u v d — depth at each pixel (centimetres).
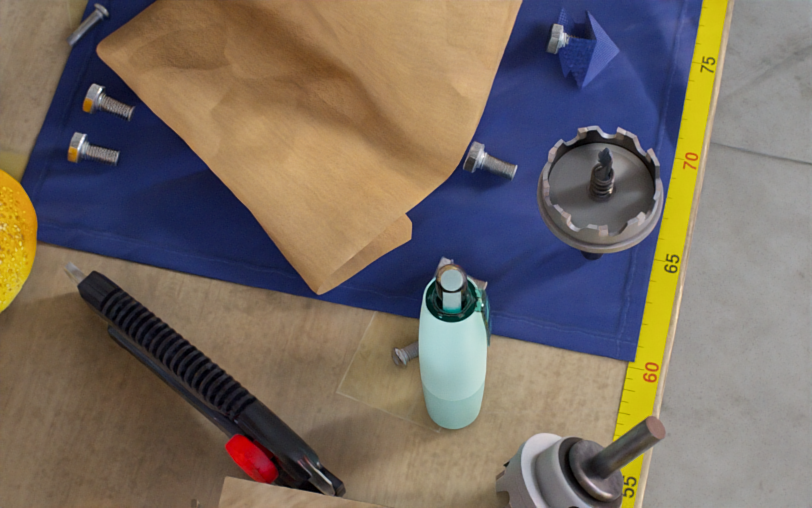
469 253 73.5
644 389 70.6
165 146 76.1
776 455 153.2
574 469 64.3
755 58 171.6
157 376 70.9
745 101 169.4
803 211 163.9
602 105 76.4
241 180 73.0
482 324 62.5
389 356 71.6
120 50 76.7
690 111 76.3
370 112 76.3
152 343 68.0
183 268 73.5
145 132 76.5
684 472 152.8
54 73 78.1
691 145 75.6
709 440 154.1
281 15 78.8
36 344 72.2
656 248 73.4
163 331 68.1
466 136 74.2
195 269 73.5
